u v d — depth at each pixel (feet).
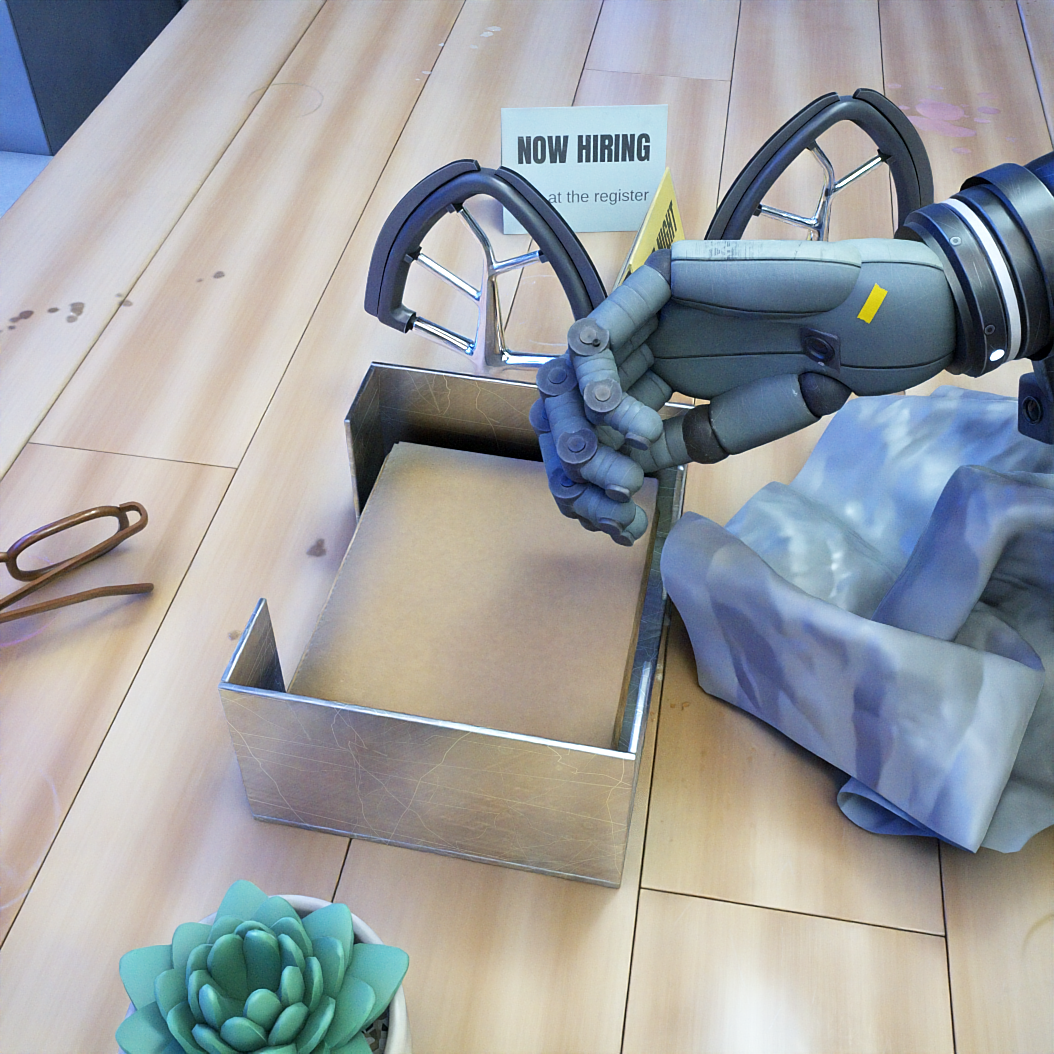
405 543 1.710
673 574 1.564
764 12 3.316
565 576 1.670
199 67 3.061
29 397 2.169
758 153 2.028
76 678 1.740
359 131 2.846
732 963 1.456
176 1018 1.108
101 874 1.529
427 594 1.644
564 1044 1.388
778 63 3.106
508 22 3.261
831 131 2.864
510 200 1.830
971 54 3.146
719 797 1.613
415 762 1.412
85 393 2.178
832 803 1.609
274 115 2.894
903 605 1.609
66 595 1.848
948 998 1.430
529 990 1.431
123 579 1.871
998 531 1.541
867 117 2.018
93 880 1.524
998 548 1.547
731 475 2.045
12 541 1.925
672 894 1.517
